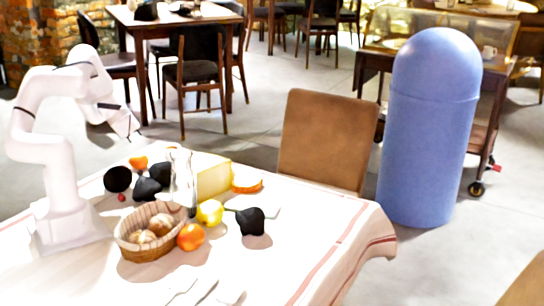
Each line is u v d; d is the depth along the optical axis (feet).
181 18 12.844
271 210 5.210
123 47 14.207
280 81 17.240
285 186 5.744
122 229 4.603
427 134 8.792
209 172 5.327
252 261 4.525
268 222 5.089
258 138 12.980
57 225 4.537
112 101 5.406
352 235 4.919
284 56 20.109
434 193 9.261
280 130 13.491
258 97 15.735
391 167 9.437
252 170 6.037
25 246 4.602
